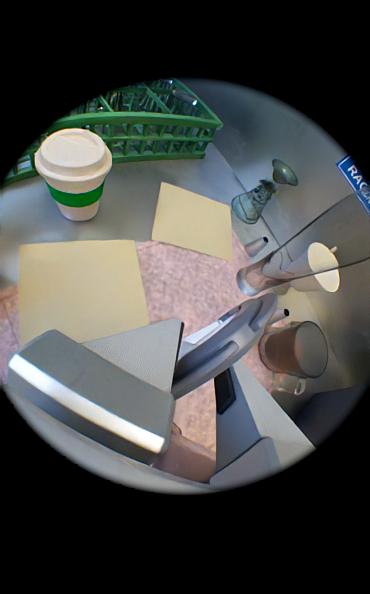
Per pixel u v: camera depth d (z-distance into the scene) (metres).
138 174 0.354
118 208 0.313
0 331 0.191
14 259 0.225
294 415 0.323
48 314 0.220
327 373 0.394
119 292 0.264
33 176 0.267
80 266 0.254
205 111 0.371
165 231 0.328
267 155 0.395
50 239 0.253
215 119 0.363
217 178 0.448
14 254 0.227
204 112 0.374
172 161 0.405
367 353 0.356
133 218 0.319
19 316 0.205
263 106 0.344
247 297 0.357
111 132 0.275
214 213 0.393
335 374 0.405
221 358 0.053
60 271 0.241
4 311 0.200
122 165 0.346
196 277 0.326
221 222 0.391
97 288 0.254
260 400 0.052
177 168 0.404
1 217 0.230
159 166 0.384
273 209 0.439
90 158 0.190
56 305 0.227
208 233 0.365
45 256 0.238
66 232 0.266
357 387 0.275
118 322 0.251
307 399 0.347
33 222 0.250
